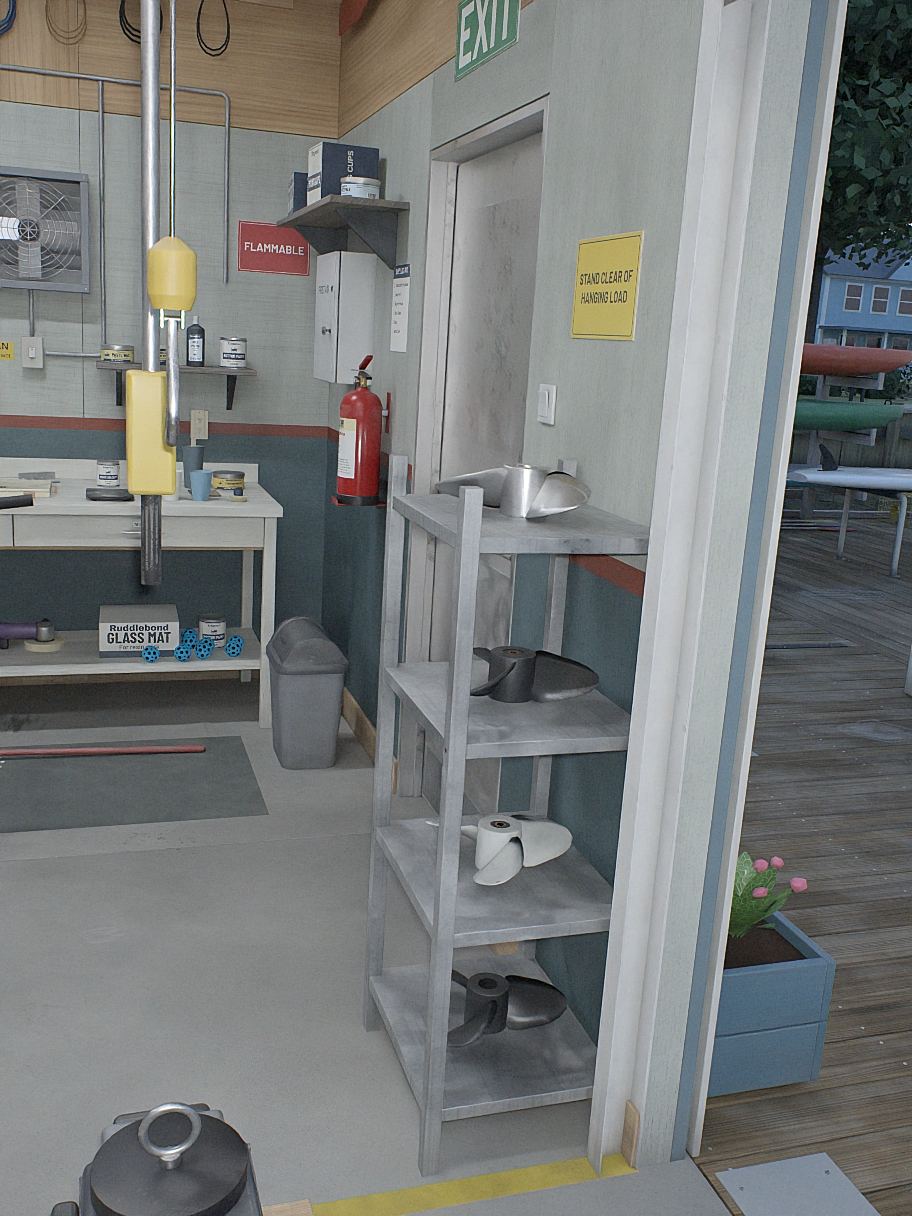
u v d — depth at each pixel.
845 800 4.088
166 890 3.137
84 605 4.798
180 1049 2.455
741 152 1.778
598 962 2.340
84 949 2.820
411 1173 2.134
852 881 3.452
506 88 2.782
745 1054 2.358
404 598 3.755
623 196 2.184
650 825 2.056
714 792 2.028
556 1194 2.104
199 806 3.695
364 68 4.193
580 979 2.428
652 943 2.099
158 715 4.524
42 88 4.293
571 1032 2.365
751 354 1.841
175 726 4.412
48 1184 2.052
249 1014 2.596
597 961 2.344
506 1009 2.356
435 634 3.699
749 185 1.764
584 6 2.342
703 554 1.905
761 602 1.965
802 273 1.840
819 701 5.264
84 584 4.778
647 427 2.103
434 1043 2.060
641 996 2.144
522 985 2.405
